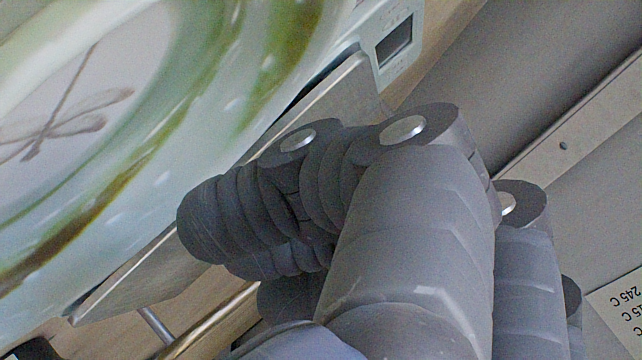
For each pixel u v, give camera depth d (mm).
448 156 83
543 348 80
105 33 70
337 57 191
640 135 396
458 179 79
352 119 250
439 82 481
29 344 262
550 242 100
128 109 136
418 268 65
